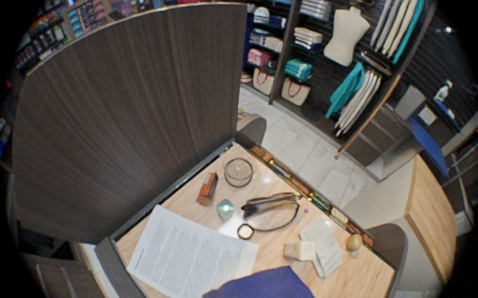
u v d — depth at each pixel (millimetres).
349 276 261
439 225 315
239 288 246
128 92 174
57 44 691
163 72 200
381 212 630
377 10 710
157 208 351
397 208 506
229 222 353
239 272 281
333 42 1146
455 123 522
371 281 237
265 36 1566
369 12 788
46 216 108
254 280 259
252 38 1672
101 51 108
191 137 359
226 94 360
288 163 1610
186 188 396
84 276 524
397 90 974
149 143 264
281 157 1649
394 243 345
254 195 402
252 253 302
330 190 1442
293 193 361
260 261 300
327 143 1844
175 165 374
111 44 113
